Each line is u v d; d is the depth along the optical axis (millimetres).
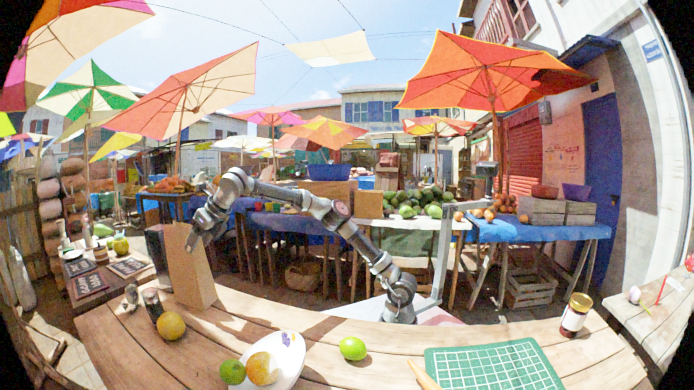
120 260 646
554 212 1241
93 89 1582
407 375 340
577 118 1580
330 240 2776
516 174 3690
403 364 372
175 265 505
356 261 1742
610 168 1135
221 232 501
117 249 684
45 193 686
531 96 2160
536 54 1138
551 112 2152
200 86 2540
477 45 1253
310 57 2355
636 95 498
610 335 203
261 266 1993
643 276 510
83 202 1222
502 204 1844
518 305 1381
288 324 507
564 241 1961
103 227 875
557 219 1238
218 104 3232
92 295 363
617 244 967
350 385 325
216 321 474
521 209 1484
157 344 327
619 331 220
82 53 600
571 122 1722
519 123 3267
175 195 1954
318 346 434
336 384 327
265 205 1905
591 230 1084
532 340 341
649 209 540
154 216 2434
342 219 638
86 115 1664
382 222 1579
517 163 3626
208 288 555
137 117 1822
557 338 312
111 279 499
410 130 4471
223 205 479
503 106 2878
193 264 494
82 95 1477
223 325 465
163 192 2067
